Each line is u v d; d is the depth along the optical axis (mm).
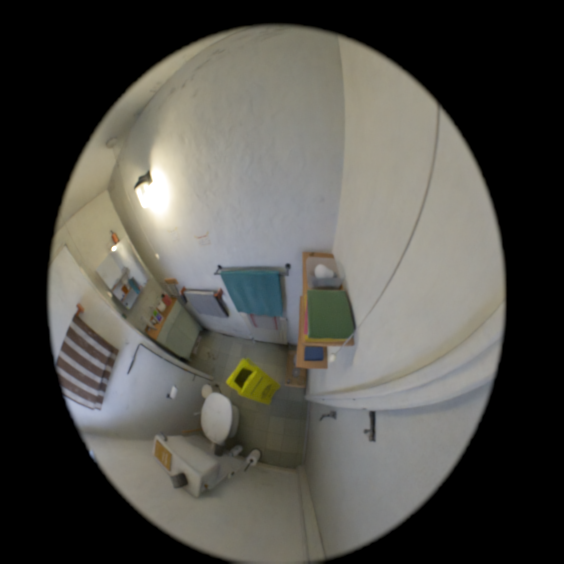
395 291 168
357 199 292
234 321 1499
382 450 118
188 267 932
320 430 634
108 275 459
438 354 58
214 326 1800
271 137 310
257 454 810
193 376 1105
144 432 321
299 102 186
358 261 335
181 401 849
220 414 864
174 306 1338
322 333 333
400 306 152
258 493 356
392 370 147
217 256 808
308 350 630
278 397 1296
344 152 295
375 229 225
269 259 769
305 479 502
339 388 387
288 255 726
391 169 115
